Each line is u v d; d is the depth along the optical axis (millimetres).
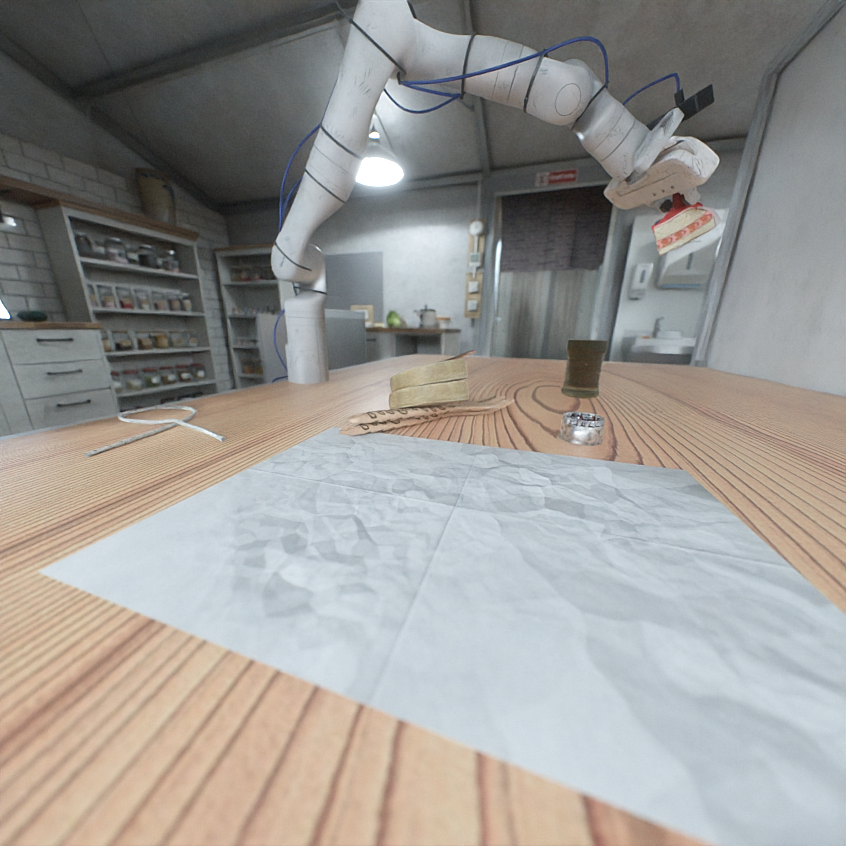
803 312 881
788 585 180
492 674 131
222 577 179
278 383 795
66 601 163
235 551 200
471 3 1649
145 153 2871
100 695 122
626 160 560
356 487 283
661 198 644
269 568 187
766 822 93
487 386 799
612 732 113
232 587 173
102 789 97
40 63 2232
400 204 2982
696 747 109
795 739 112
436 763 104
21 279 2171
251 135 2598
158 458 338
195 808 94
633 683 129
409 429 449
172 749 107
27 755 105
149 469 312
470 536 218
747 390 801
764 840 89
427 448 378
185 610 158
